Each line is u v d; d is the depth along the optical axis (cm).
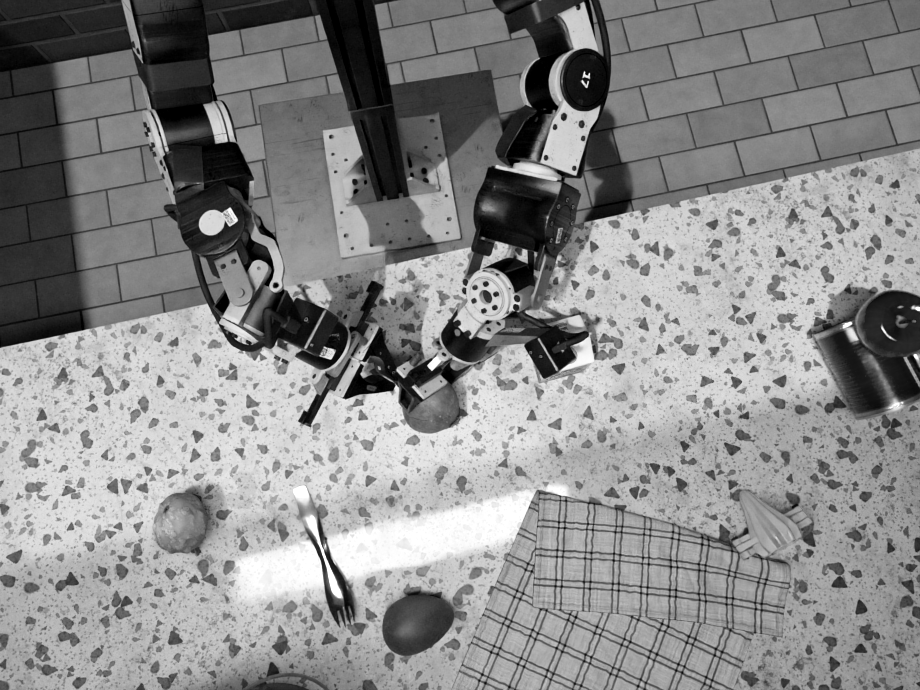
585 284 94.9
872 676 86.2
